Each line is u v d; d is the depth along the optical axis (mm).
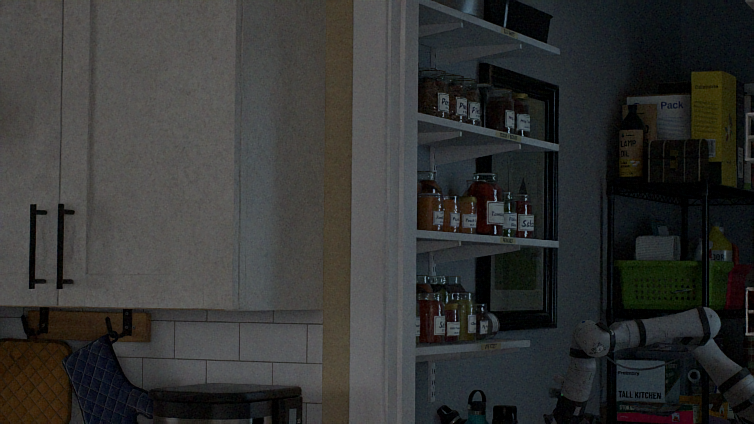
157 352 3390
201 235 2976
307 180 3176
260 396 3031
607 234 6051
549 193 5540
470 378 5003
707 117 6034
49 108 3128
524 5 4620
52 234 3112
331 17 3246
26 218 3150
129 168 3051
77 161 3094
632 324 4320
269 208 3047
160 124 3025
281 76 3091
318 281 3211
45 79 3135
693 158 5925
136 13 3059
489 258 5036
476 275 5052
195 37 3000
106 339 3362
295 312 3253
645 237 6070
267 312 3280
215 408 2970
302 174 3159
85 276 3076
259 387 3125
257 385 3185
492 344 4394
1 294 3159
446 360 4714
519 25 4612
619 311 6272
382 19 3180
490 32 4455
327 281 3225
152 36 3041
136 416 3325
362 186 3184
